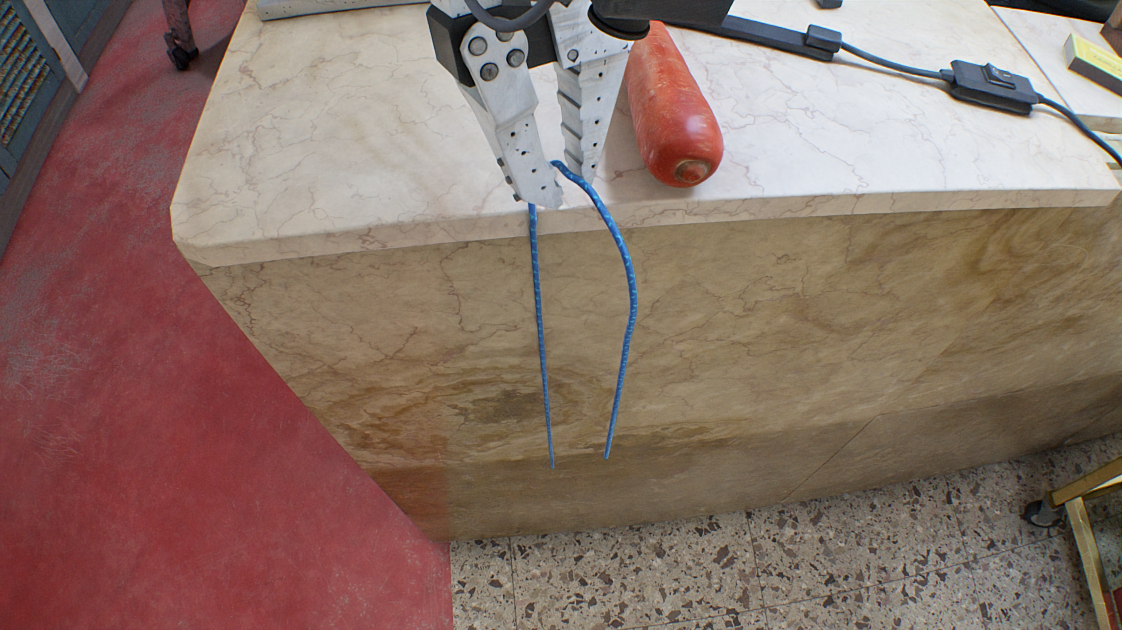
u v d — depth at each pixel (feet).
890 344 1.721
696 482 2.737
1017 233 1.287
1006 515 3.364
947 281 1.444
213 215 1.002
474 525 3.023
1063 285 1.544
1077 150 1.106
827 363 1.780
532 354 1.541
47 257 4.395
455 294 1.287
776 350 1.665
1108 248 1.393
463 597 3.219
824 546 3.333
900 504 3.438
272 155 1.070
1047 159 1.086
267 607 3.151
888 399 2.123
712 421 2.077
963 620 3.065
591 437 2.080
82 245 4.448
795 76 1.177
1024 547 3.253
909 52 1.241
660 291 1.355
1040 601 3.075
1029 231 1.284
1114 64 1.217
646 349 1.578
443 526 2.995
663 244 1.212
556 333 1.464
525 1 0.645
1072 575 3.134
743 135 1.087
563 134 0.863
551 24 0.677
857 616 3.123
